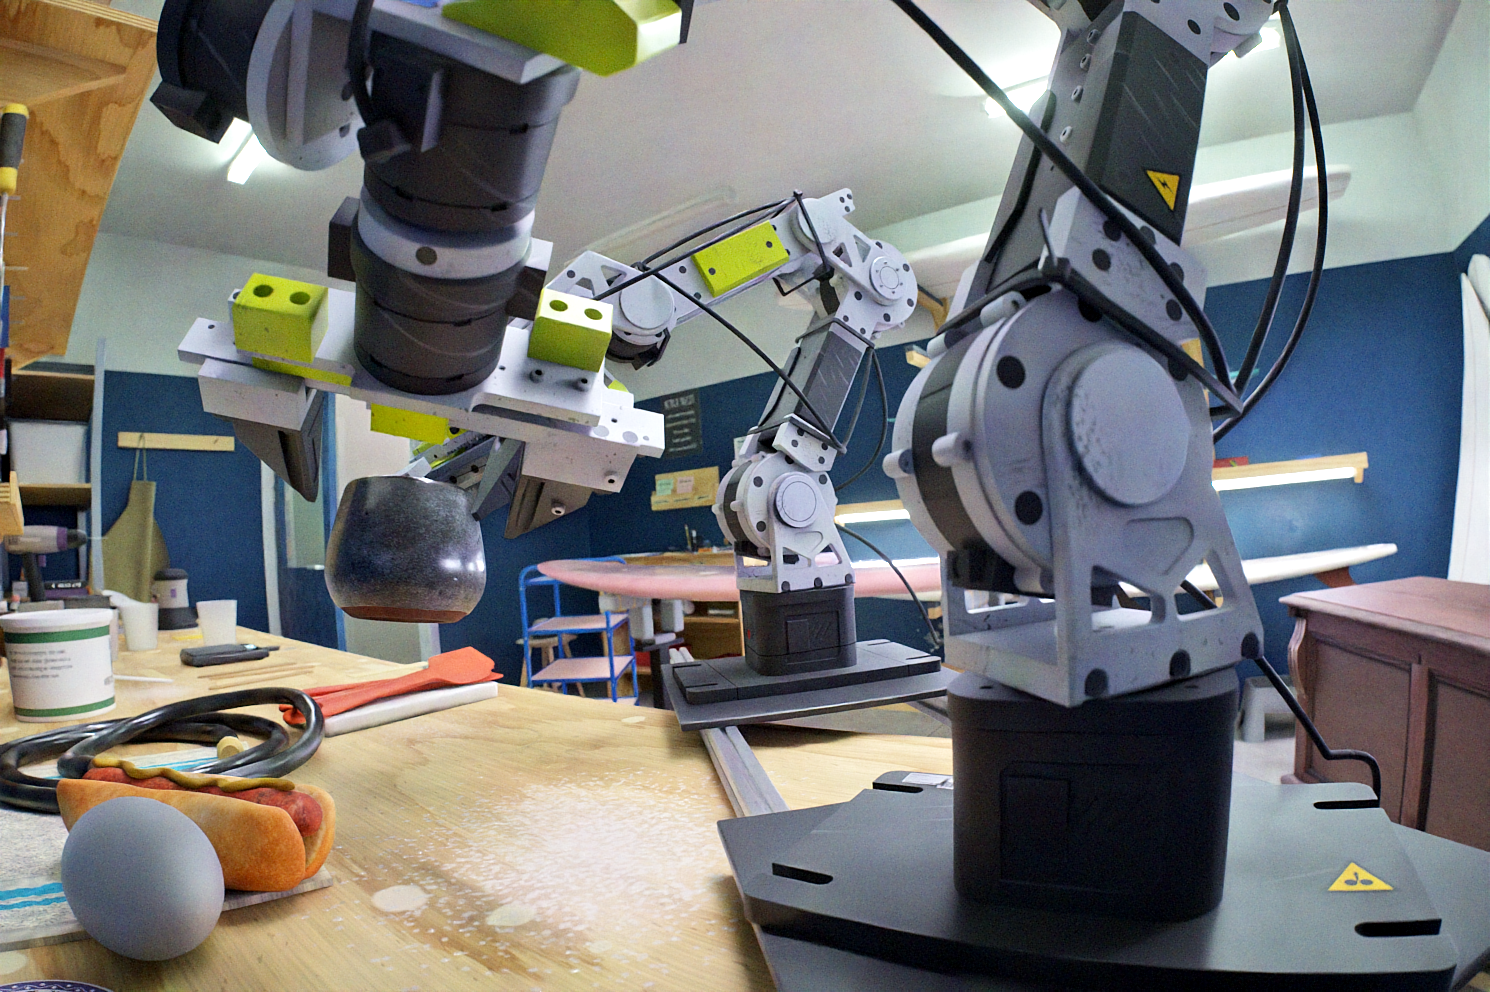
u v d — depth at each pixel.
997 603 1.733
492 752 0.494
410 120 0.155
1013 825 0.180
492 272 0.210
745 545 0.576
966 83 2.456
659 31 0.163
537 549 4.871
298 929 0.230
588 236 3.744
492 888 0.281
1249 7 0.209
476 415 0.255
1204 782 0.154
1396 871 0.138
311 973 0.200
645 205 3.433
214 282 3.149
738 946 0.232
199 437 3.051
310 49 0.154
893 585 1.590
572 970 0.218
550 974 0.215
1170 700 0.158
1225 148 2.767
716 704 0.511
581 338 0.264
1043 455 0.174
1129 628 0.171
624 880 0.290
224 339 0.237
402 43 0.149
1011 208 0.235
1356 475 2.405
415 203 0.181
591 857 0.314
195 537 3.011
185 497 2.985
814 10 2.032
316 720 0.473
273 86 0.157
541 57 0.156
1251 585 2.755
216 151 2.288
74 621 0.525
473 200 0.185
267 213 2.887
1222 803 0.154
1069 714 0.173
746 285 0.615
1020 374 0.175
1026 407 0.174
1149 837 0.159
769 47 2.226
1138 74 0.186
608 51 0.153
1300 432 2.627
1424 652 1.058
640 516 4.963
